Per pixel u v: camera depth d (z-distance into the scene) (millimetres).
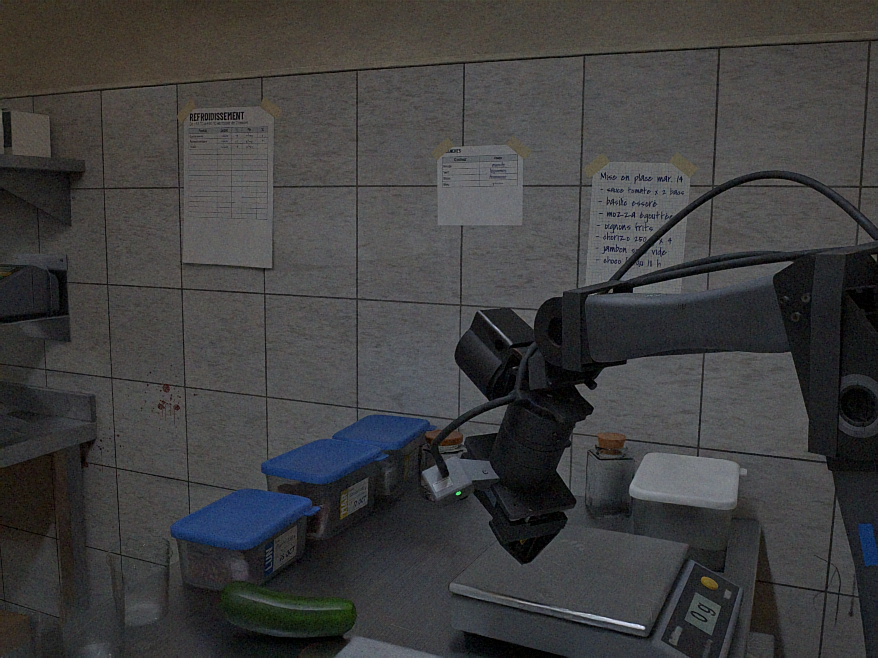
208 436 1639
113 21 1615
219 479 1641
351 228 1450
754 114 1163
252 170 1516
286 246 1509
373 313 1453
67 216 1710
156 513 1723
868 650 482
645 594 836
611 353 622
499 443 739
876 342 453
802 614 1219
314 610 855
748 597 970
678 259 1230
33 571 1909
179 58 1560
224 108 1524
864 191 1118
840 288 464
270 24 1470
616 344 617
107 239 1685
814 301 476
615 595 834
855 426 467
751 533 1171
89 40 1646
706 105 1188
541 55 1273
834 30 1110
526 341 732
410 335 1429
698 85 1189
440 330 1404
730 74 1169
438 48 1347
